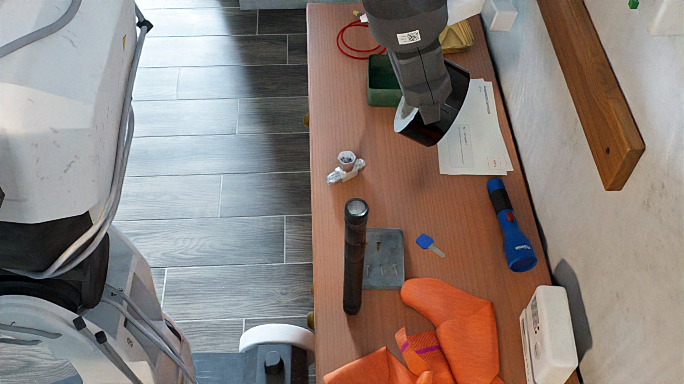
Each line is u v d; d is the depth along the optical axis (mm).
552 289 844
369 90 1144
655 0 545
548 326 813
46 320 765
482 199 1053
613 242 779
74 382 1565
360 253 800
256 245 1999
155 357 1018
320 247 997
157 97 2373
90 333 803
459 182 1074
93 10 534
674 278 646
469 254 991
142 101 2361
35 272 658
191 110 2335
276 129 2284
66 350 833
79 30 511
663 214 664
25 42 458
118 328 870
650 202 690
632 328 731
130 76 624
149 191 2119
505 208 1007
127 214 2064
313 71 1228
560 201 948
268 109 2342
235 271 1944
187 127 2286
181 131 2275
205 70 2459
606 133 740
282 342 1606
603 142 749
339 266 977
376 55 1193
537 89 1024
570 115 900
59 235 604
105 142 560
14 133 448
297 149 2230
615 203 772
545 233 1013
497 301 944
